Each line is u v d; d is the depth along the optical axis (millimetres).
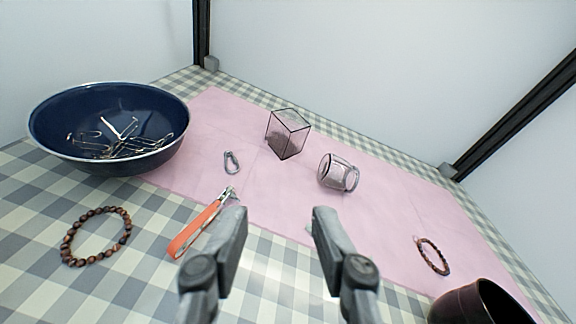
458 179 679
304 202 361
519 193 516
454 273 365
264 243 278
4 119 243
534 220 473
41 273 182
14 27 229
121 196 256
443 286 334
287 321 221
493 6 454
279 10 537
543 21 452
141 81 440
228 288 64
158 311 191
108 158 275
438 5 471
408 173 600
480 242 467
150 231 239
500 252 468
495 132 592
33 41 248
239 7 551
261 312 219
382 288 292
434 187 593
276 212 323
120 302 186
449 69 538
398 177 557
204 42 588
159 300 197
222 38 605
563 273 408
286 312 227
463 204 581
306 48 576
